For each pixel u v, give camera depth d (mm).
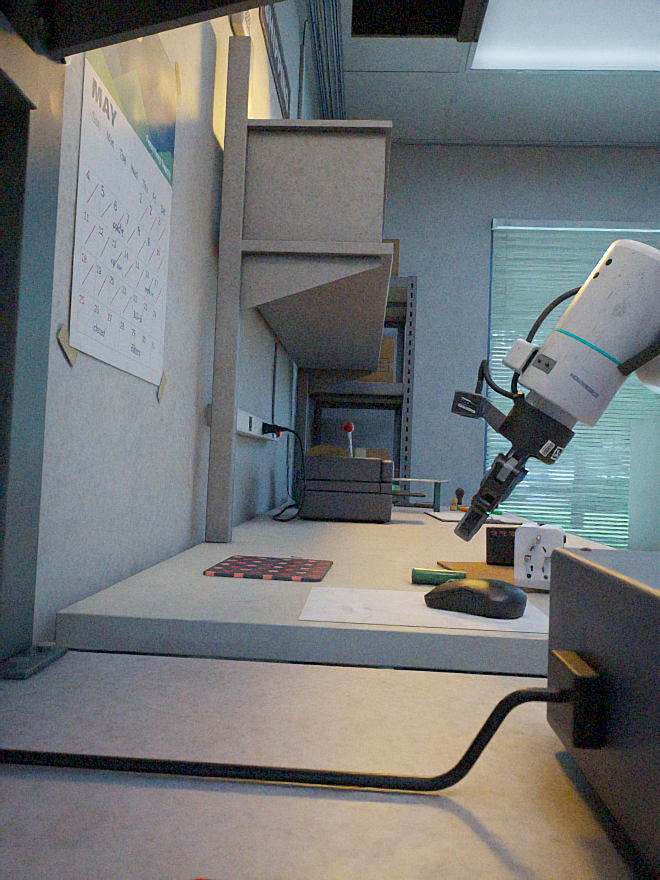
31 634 474
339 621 611
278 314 1668
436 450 3555
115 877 229
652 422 3220
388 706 402
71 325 648
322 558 1019
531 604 726
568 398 733
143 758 304
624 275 716
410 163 3627
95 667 453
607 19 2569
